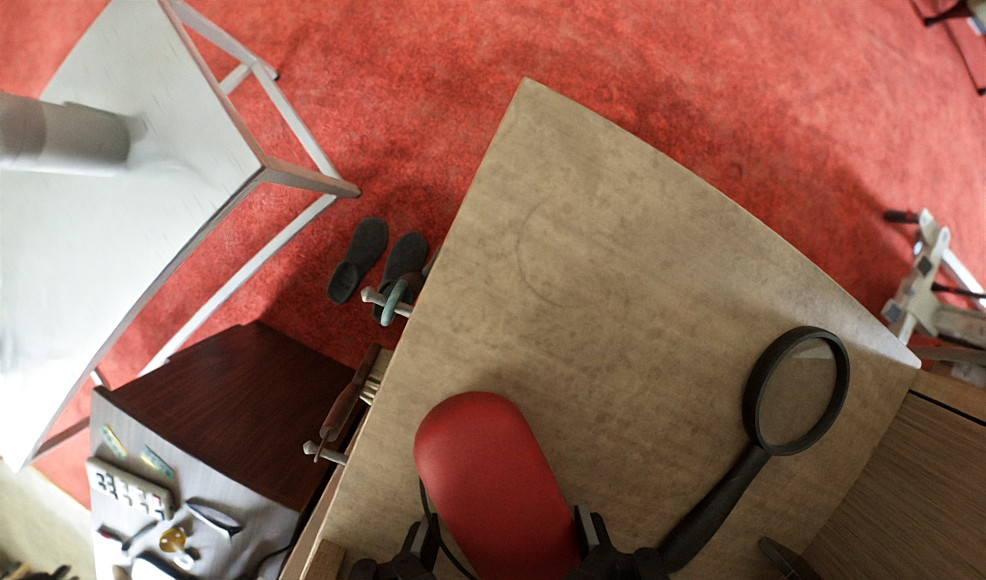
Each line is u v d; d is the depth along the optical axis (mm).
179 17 505
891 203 937
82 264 474
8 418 536
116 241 468
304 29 866
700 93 894
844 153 912
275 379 803
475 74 895
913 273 865
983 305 900
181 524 514
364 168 939
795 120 899
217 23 854
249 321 1014
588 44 877
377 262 983
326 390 870
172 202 459
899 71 846
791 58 863
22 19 801
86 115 366
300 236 970
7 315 491
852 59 850
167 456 488
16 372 514
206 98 433
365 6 857
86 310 488
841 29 832
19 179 444
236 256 979
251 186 483
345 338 1021
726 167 931
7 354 507
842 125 895
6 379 518
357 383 424
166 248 471
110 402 473
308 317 1011
